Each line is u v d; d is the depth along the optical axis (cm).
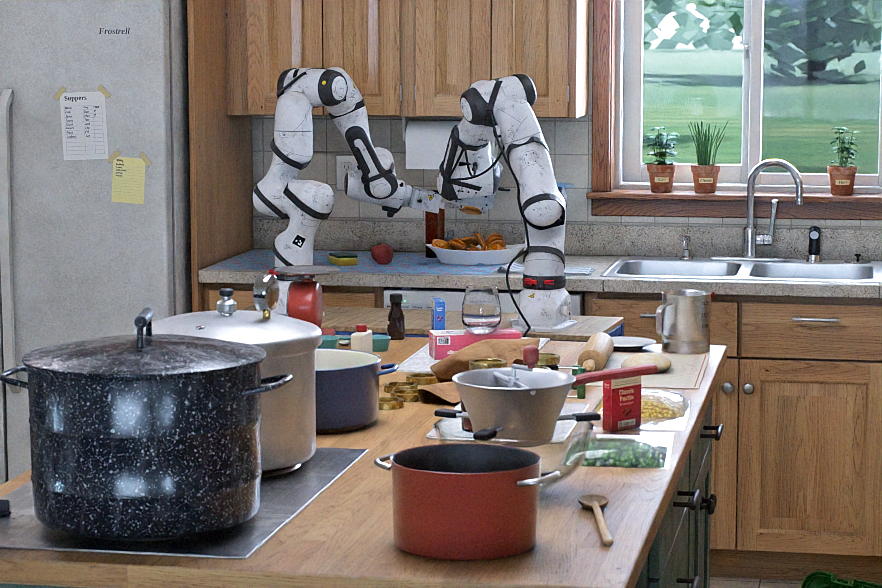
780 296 643.5
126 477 321.3
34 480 332.2
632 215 706.2
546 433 359.5
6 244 655.5
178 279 664.4
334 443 403.2
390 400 443.2
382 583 308.4
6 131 651.5
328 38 685.7
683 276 652.2
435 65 680.7
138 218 653.9
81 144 654.3
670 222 704.7
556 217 600.4
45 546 324.4
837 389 642.3
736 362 646.3
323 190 621.6
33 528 335.7
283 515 344.2
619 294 652.4
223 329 368.7
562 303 606.3
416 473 317.4
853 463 643.8
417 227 719.1
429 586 307.2
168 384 320.2
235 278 668.9
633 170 719.0
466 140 630.0
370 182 649.7
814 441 645.0
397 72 682.9
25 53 654.0
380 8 681.5
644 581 383.1
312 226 625.5
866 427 641.9
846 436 643.1
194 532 325.4
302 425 374.7
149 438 320.5
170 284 657.5
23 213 660.5
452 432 405.1
